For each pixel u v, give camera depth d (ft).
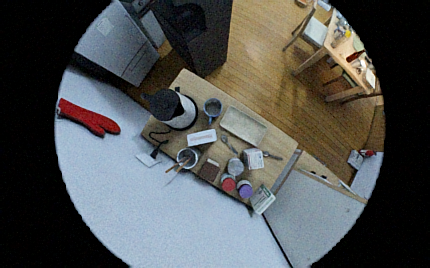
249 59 5.219
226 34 3.345
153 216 0.887
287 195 1.904
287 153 2.223
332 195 1.163
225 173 2.131
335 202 1.068
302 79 5.219
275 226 1.660
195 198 1.542
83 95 1.822
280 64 5.229
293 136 5.134
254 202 1.955
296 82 5.210
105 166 0.992
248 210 2.069
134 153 1.582
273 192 2.300
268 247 1.244
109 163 1.069
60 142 0.711
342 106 5.208
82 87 2.064
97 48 2.417
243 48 5.234
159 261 0.547
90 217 0.494
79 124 1.144
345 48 2.939
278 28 5.296
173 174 1.779
